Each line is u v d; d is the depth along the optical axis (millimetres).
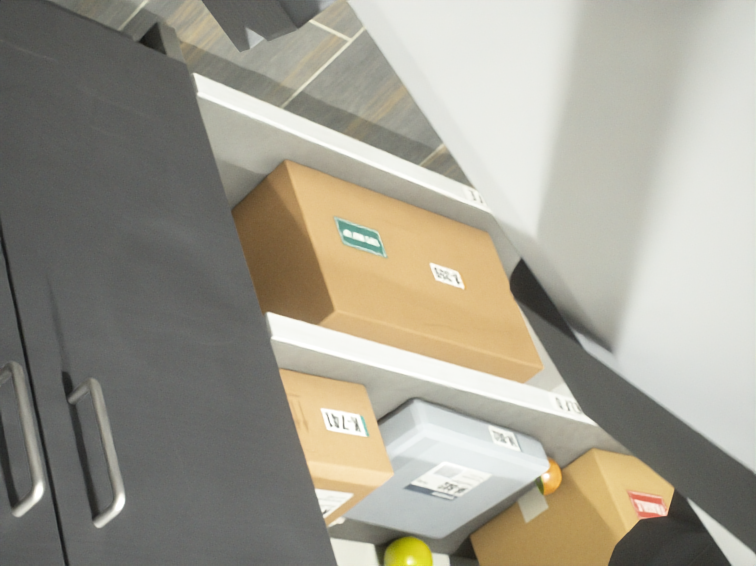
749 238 55
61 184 1578
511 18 58
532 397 2090
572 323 75
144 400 1472
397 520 2118
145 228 1638
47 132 1614
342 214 2110
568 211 65
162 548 1372
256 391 1608
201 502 1445
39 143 1593
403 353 1915
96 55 1768
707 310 61
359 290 2024
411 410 1938
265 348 1666
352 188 2173
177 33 2006
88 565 1297
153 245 1630
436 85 67
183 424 1493
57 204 1554
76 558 1292
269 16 106
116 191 1640
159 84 1829
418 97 71
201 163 1793
